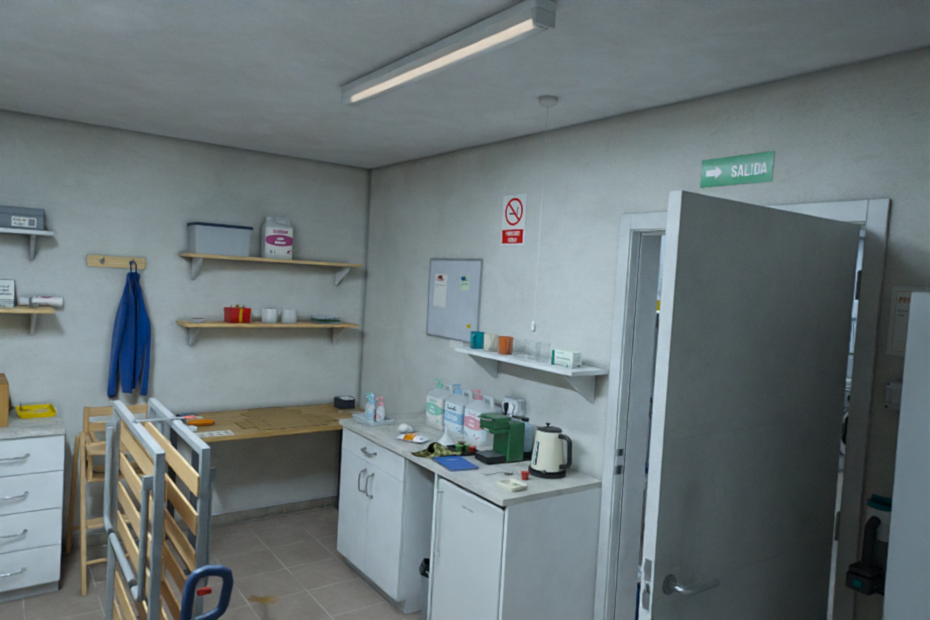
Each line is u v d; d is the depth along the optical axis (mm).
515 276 3636
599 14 1927
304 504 4956
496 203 3783
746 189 2532
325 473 5045
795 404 2039
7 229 3604
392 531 3556
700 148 2698
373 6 1962
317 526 4682
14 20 2291
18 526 3449
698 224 1685
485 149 3876
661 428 1674
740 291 1817
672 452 1695
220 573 1639
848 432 2212
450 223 4162
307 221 4805
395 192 4739
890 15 1848
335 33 2203
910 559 1686
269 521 4728
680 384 1692
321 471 5024
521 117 3185
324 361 4967
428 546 3598
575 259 3263
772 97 2456
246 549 4248
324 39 2266
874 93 2178
